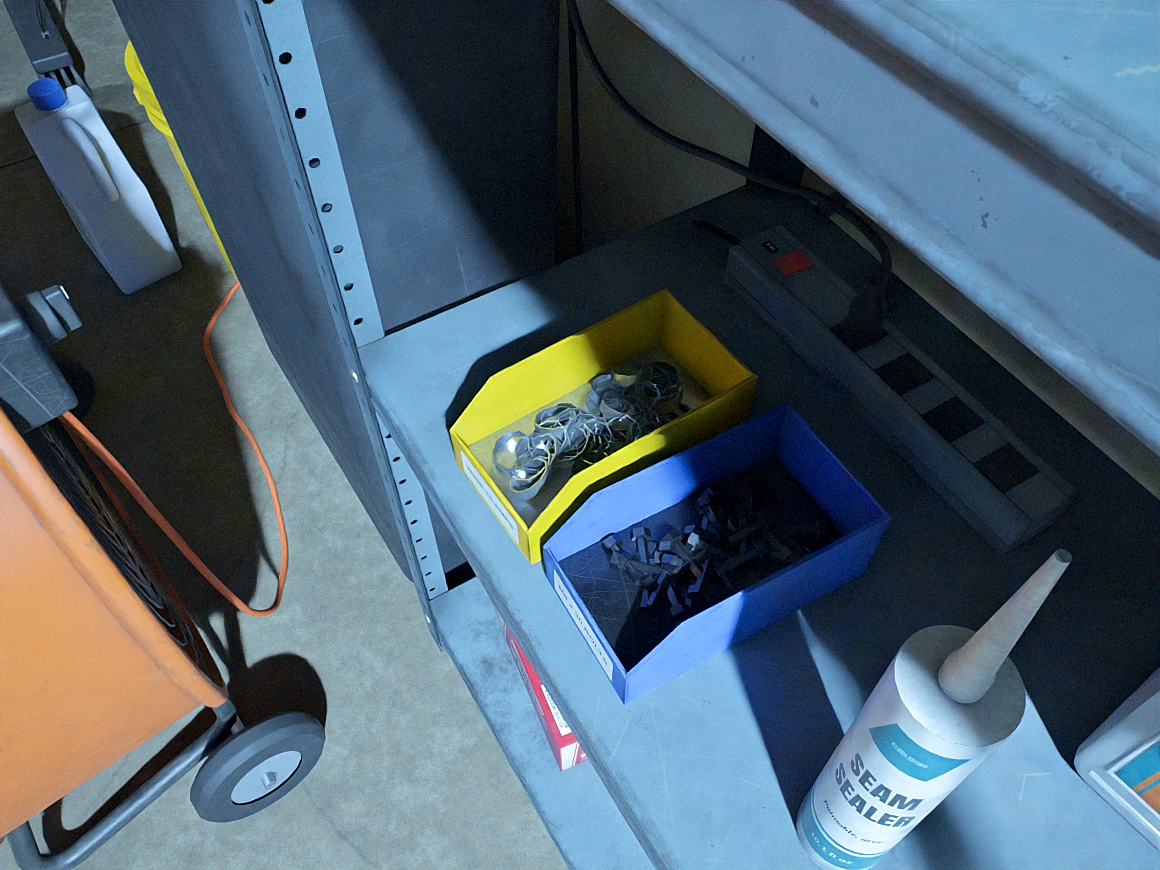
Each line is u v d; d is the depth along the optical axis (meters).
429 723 1.124
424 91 0.678
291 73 0.581
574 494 0.613
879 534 0.595
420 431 0.720
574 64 0.905
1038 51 0.127
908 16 0.134
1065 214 0.125
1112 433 0.717
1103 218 0.120
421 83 0.671
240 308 1.545
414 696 1.144
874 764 0.409
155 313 1.541
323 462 1.356
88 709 0.686
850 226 0.879
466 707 1.135
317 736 1.028
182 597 1.229
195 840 1.048
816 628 0.617
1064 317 0.132
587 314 0.791
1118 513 0.667
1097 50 0.127
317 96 0.601
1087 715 0.580
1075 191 0.122
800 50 0.156
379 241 0.755
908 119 0.142
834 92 0.153
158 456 1.367
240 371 1.463
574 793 0.995
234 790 0.991
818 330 0.724
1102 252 0.123
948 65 0.129
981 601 0.627
